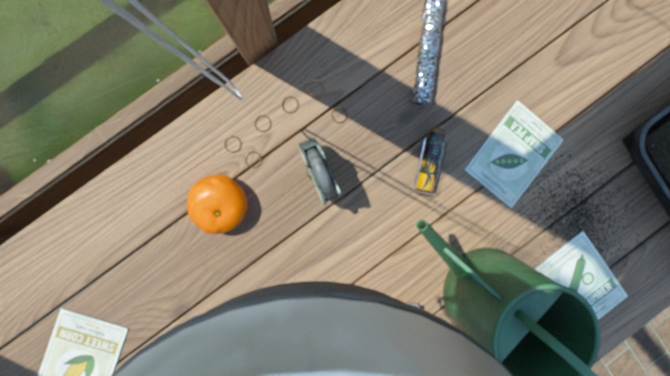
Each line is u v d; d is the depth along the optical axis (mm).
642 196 595
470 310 488
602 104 582
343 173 557
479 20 561
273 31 488
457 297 527
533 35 568
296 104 547
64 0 1266
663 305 608
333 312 52
